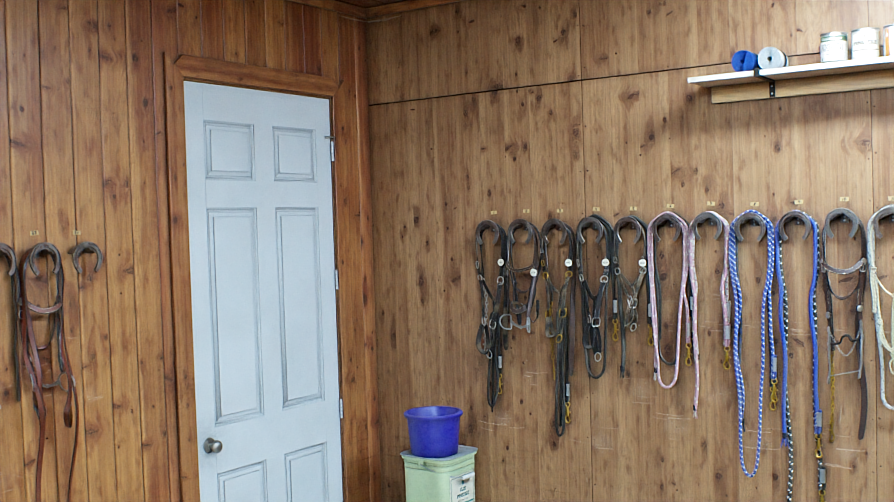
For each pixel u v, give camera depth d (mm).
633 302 4235
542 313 4524
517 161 4565
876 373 3710
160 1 3948
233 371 4266
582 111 4391
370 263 5055
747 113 3951
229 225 4256
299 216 4623
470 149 4710
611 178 4301
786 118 3863
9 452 3381
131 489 3807
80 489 3616
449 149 4779
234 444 4263
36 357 3392
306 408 4646
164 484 3942
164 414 3947
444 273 4825
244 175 4343
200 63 4099
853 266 3672
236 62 4294
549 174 4474
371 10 4993
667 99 4141
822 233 3747
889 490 3698
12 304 3400
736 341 3956
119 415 3767
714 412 4079
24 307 3386
